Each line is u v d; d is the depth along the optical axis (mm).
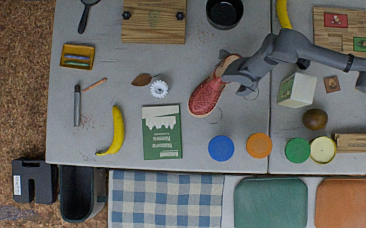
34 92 2054
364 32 1274
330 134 1273
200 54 1301
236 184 1571
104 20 1317
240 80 1133
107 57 1310
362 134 1234
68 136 1301
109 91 1304
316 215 1538
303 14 1297
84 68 1309
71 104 1306
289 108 1282
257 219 1533
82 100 1305
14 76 2063
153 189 1577
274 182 1542
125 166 1290
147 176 1578
